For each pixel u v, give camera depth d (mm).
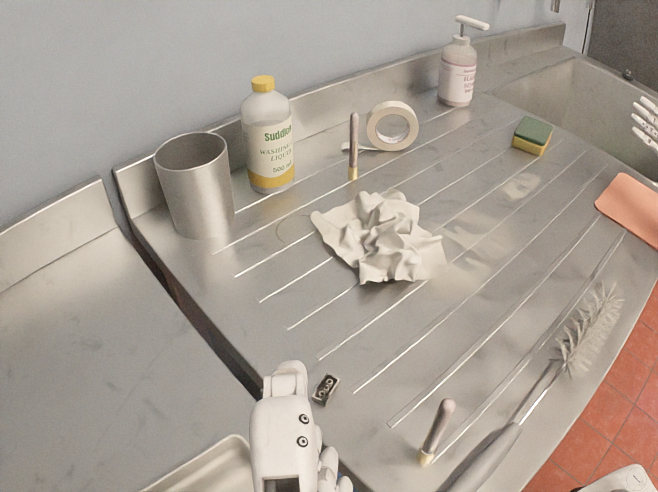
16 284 577
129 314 545
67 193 584
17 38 423
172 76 618
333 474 241
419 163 782
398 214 623
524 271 595
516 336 518
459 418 445
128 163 632
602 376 467
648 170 1269
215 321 539
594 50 1615
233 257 618
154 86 607
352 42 811
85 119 559
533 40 1227
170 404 457
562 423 429
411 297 566
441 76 922
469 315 543
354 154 709
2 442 396
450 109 933
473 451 416
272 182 702
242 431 437
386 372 489
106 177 631
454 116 914
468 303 557
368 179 746
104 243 640
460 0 940
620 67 1552
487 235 648
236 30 644
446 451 418
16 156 508
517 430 407
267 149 661
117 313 545
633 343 1528
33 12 419
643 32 1369
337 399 465
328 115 848
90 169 605
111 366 488
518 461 403
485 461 386
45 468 383
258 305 558
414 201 704
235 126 721
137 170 641
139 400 458
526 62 1199
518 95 1128
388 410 455
